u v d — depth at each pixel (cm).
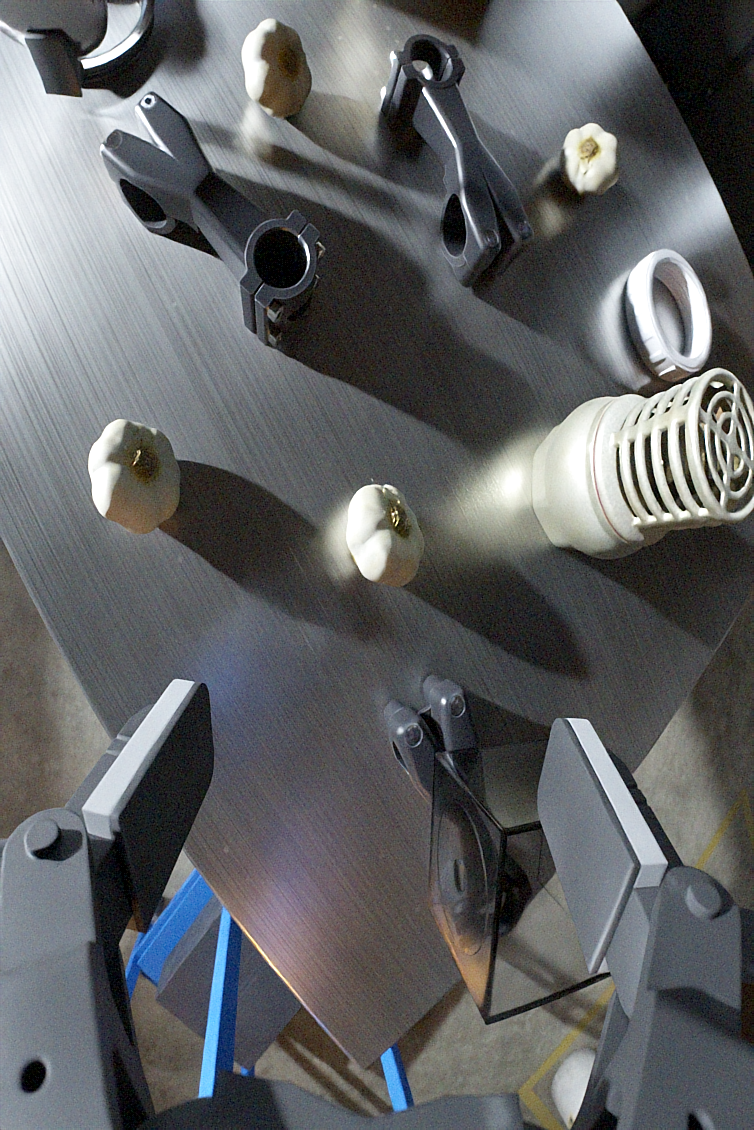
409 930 27.5
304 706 25.7
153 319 23.2
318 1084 111.8
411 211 27.0
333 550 26.0
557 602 30.0
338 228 25.8
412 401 27.2
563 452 25.0
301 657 25.6
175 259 23.4
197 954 73.9
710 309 34.5
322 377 25.7
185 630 23.9
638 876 5.8
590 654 30.8
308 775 25.7
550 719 29.9
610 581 31.2
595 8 31.7
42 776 93.8
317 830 25.9
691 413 17.1
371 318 26.4
